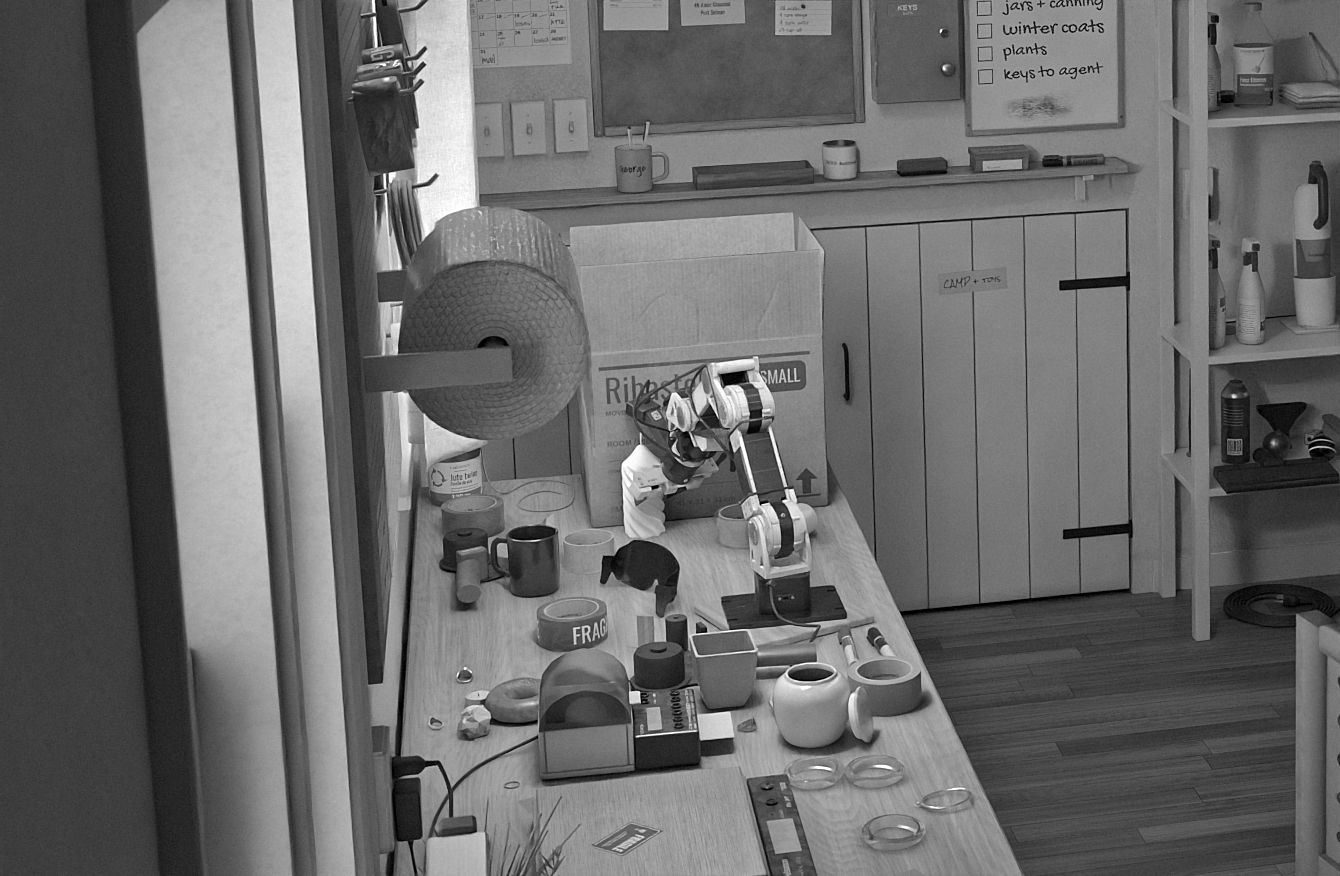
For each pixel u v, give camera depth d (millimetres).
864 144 5600
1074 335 5802
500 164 5416
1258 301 5606
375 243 3123
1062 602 5898
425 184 3160
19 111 962
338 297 2521
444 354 2728
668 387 4234
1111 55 5692
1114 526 5908
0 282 906
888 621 3804
